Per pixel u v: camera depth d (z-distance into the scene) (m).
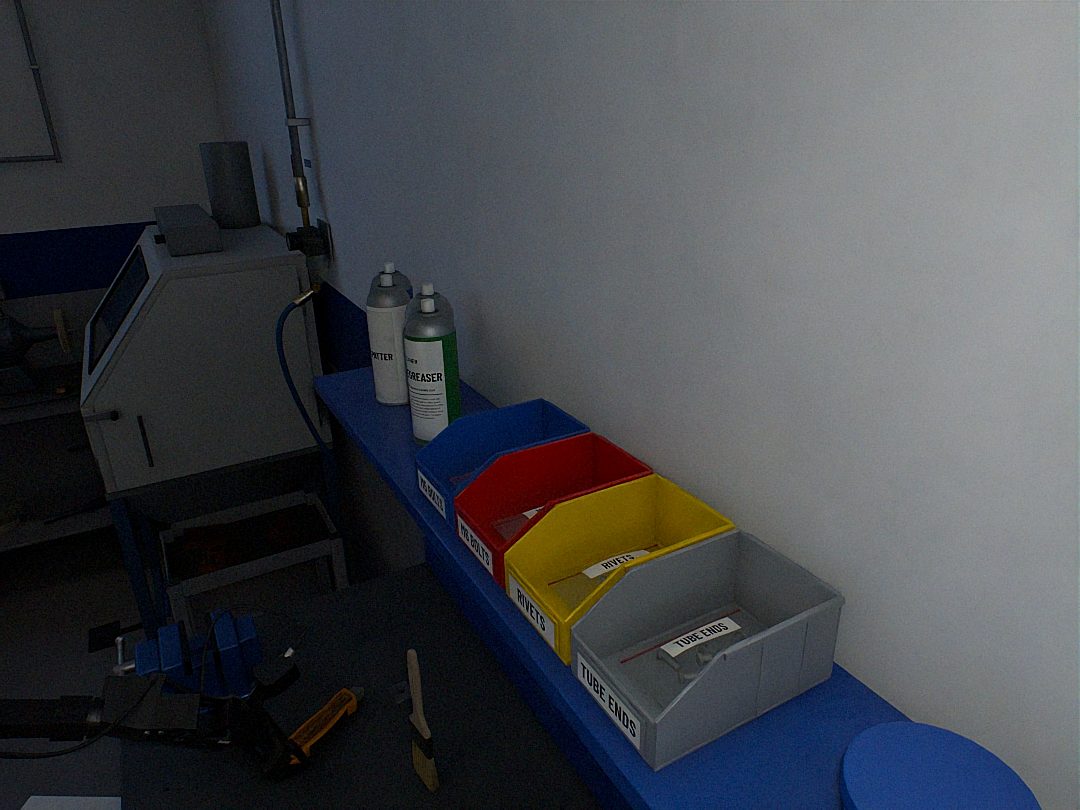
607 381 0.804
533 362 0.953
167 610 2.479
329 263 1.850
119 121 2.853
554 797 1.009
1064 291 0.387
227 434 1.961
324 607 1.400
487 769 1.054
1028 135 0.387
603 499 0.675
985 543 0.455
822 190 0.507
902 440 0.492
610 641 0.572
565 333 0.864
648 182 0.672
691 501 0.658
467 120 0.979
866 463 0.521
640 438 0.769
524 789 1.022
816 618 0.517
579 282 0.813
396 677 1.226
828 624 0.528
